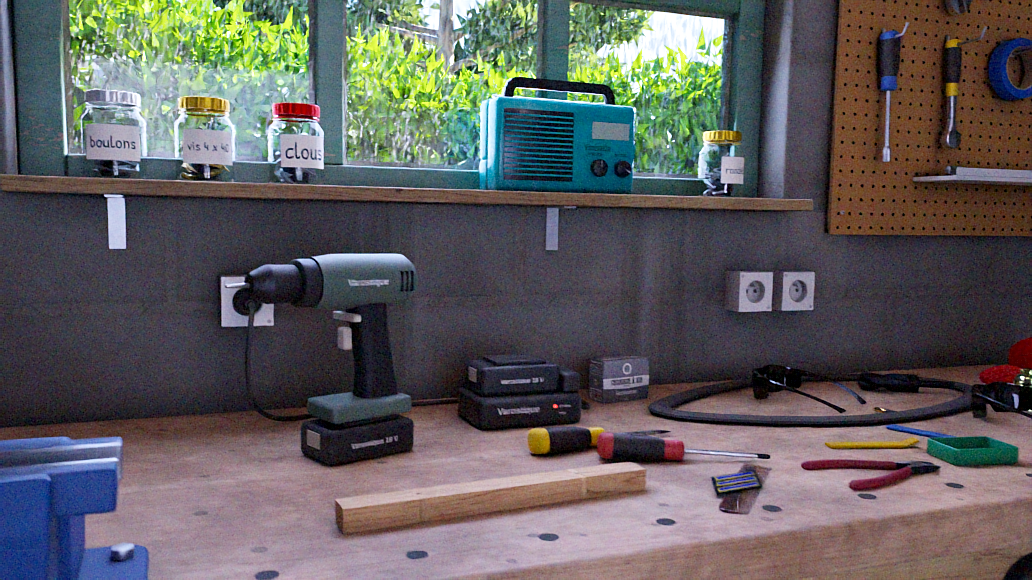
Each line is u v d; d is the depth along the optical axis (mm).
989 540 902
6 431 1112
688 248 1500
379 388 1029
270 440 1085
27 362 1141
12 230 1121
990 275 1769
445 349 1351
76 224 1147
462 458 1019
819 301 1615
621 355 1387
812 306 1557
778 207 1459
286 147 1193
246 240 1228
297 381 1271
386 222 1299
